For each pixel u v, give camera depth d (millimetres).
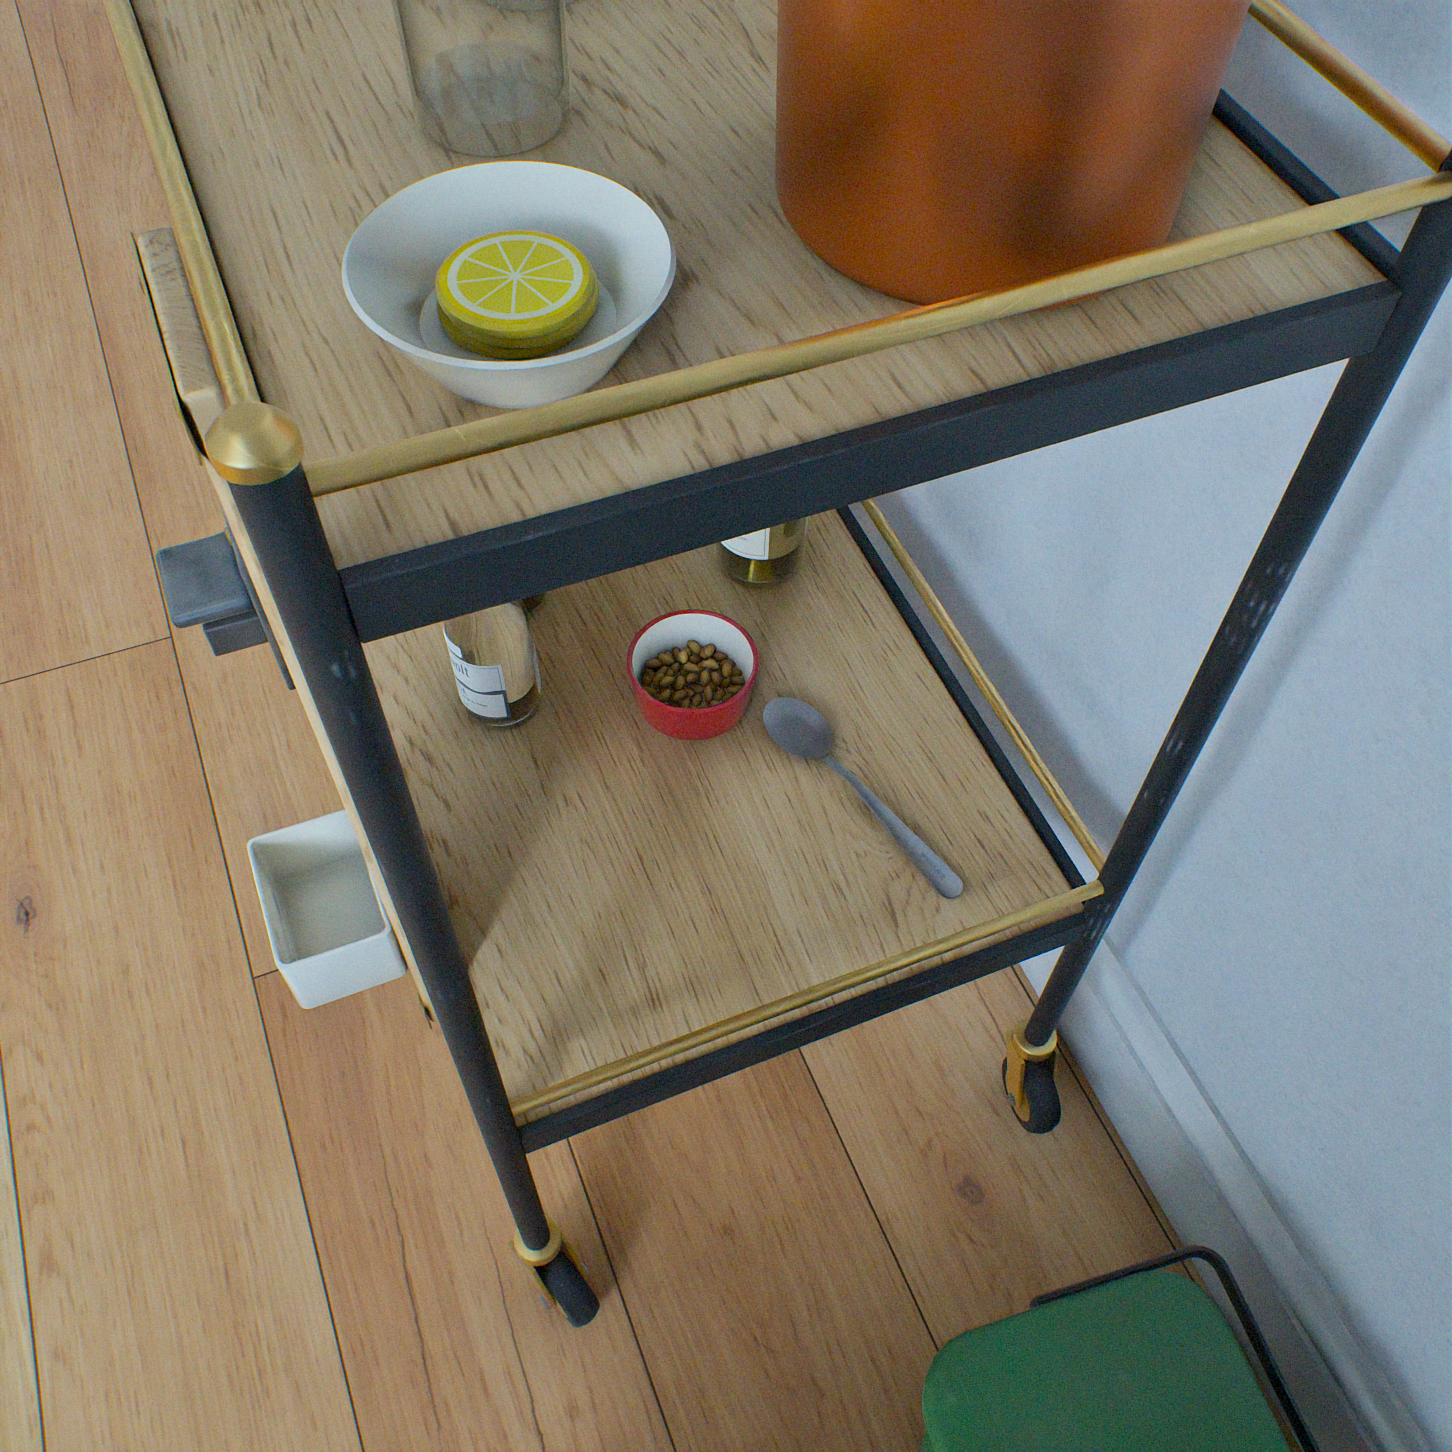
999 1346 809
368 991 1146
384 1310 1004
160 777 1262
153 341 1603
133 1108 1086
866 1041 1128
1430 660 639
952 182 431
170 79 546
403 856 501
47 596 1381
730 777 927
